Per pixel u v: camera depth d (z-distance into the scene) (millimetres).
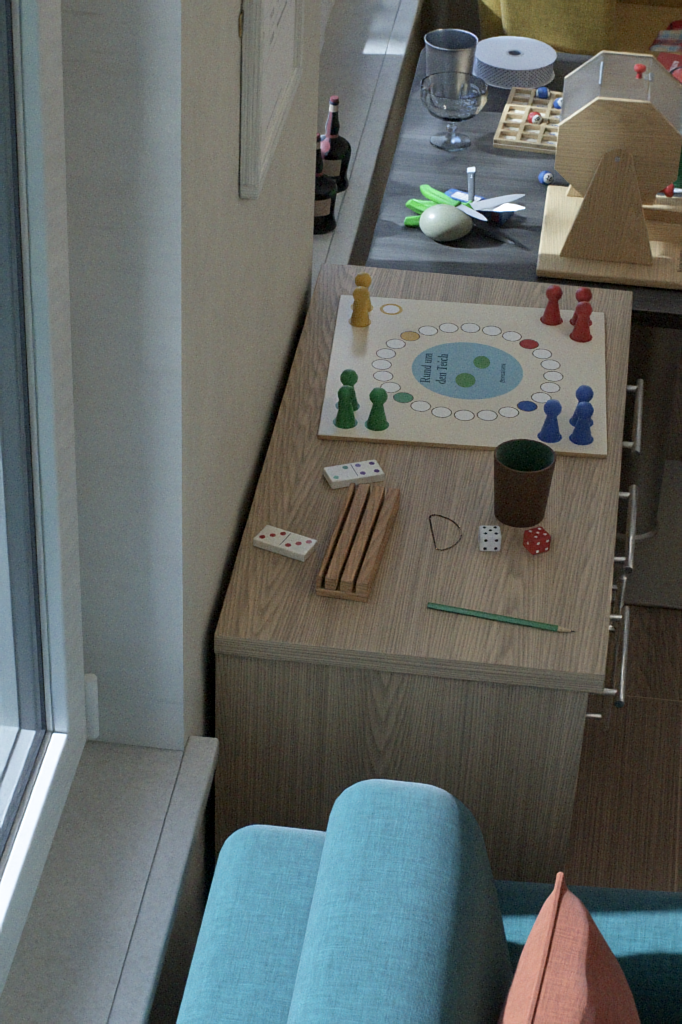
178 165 2240
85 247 2309
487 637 2743
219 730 2835
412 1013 2202
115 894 2509
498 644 2733
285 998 2347
